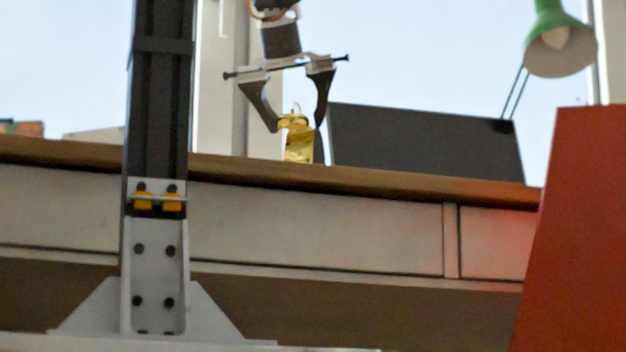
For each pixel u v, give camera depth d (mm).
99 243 1367
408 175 1482
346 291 1521
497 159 1953
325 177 1446
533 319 1385
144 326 1130
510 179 1938
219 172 1406
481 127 1982
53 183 1367
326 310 1666
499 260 1525
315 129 1692
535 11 2048
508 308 1652
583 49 2044
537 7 2044
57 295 1577
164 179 1176
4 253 1335
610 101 2526
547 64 2065
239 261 1416
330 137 1889
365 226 1478
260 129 2253
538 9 2039
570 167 1404
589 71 2606
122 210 1186
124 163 1202
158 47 1210
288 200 1454
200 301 1155
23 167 1360
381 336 1916
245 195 1438
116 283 1141
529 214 1556
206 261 1415
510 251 1533
